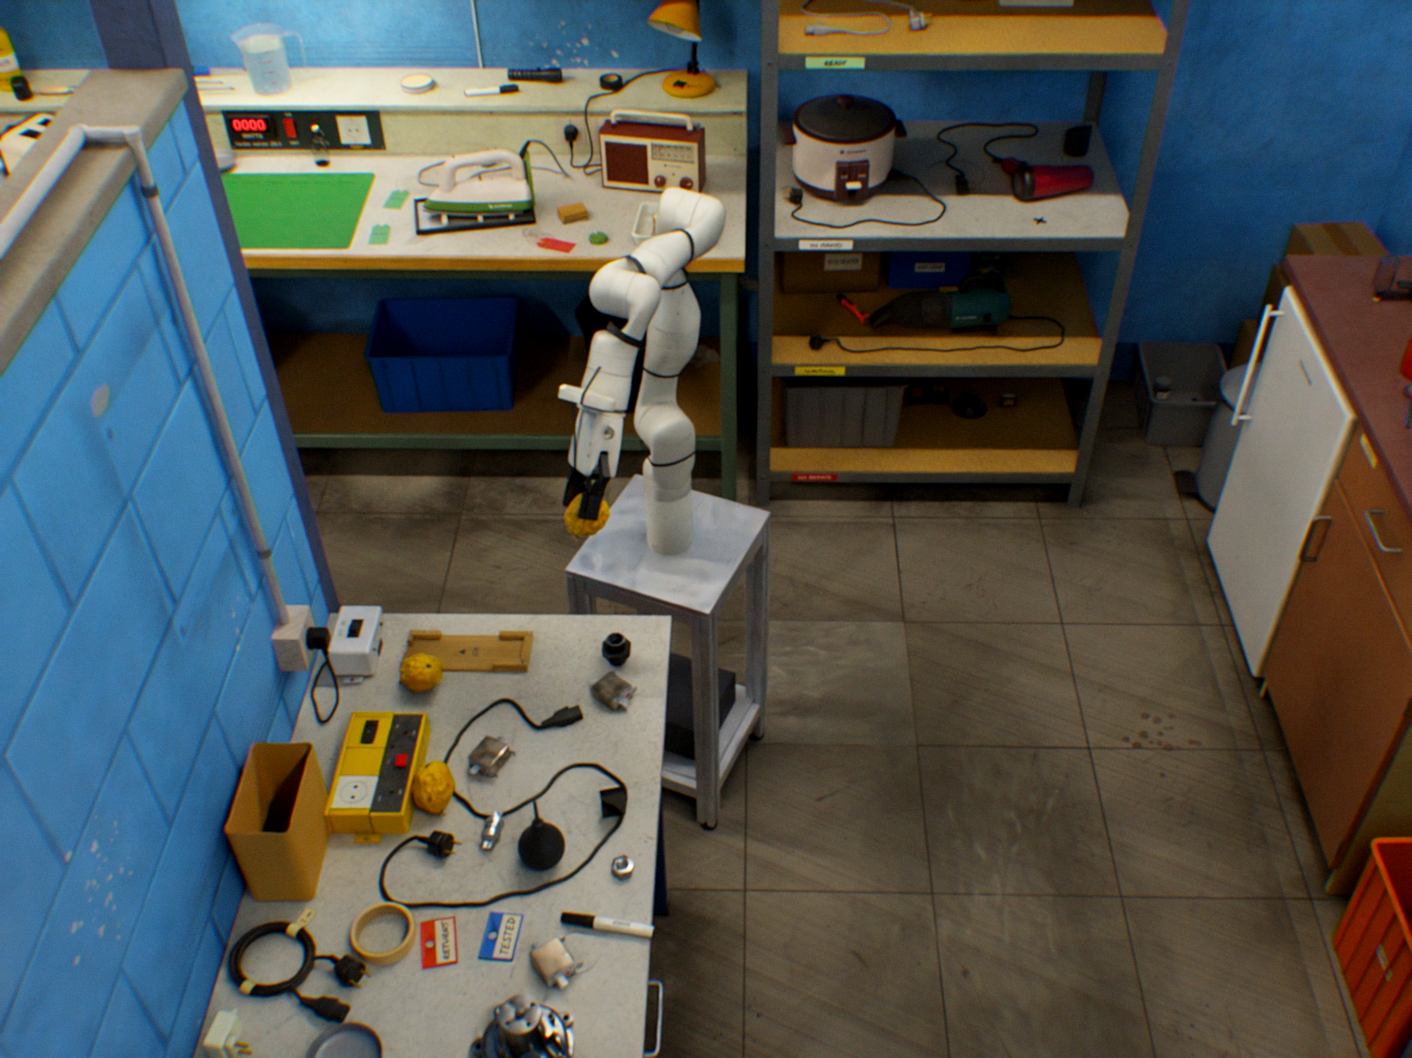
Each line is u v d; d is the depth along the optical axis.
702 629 2.733
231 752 2.045
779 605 3.696
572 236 3.400
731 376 3.594
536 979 1.980
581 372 4.160
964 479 3.901
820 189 3.483
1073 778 3.284
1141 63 3.089
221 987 1.974
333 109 3.610
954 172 3.612
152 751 1.772
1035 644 3.590
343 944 2.022
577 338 4.286
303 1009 1.949
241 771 2.082
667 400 2.648
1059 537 3.880
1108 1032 2.827
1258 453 3.416
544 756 2.264
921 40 3.128
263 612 2.166
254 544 2.125
